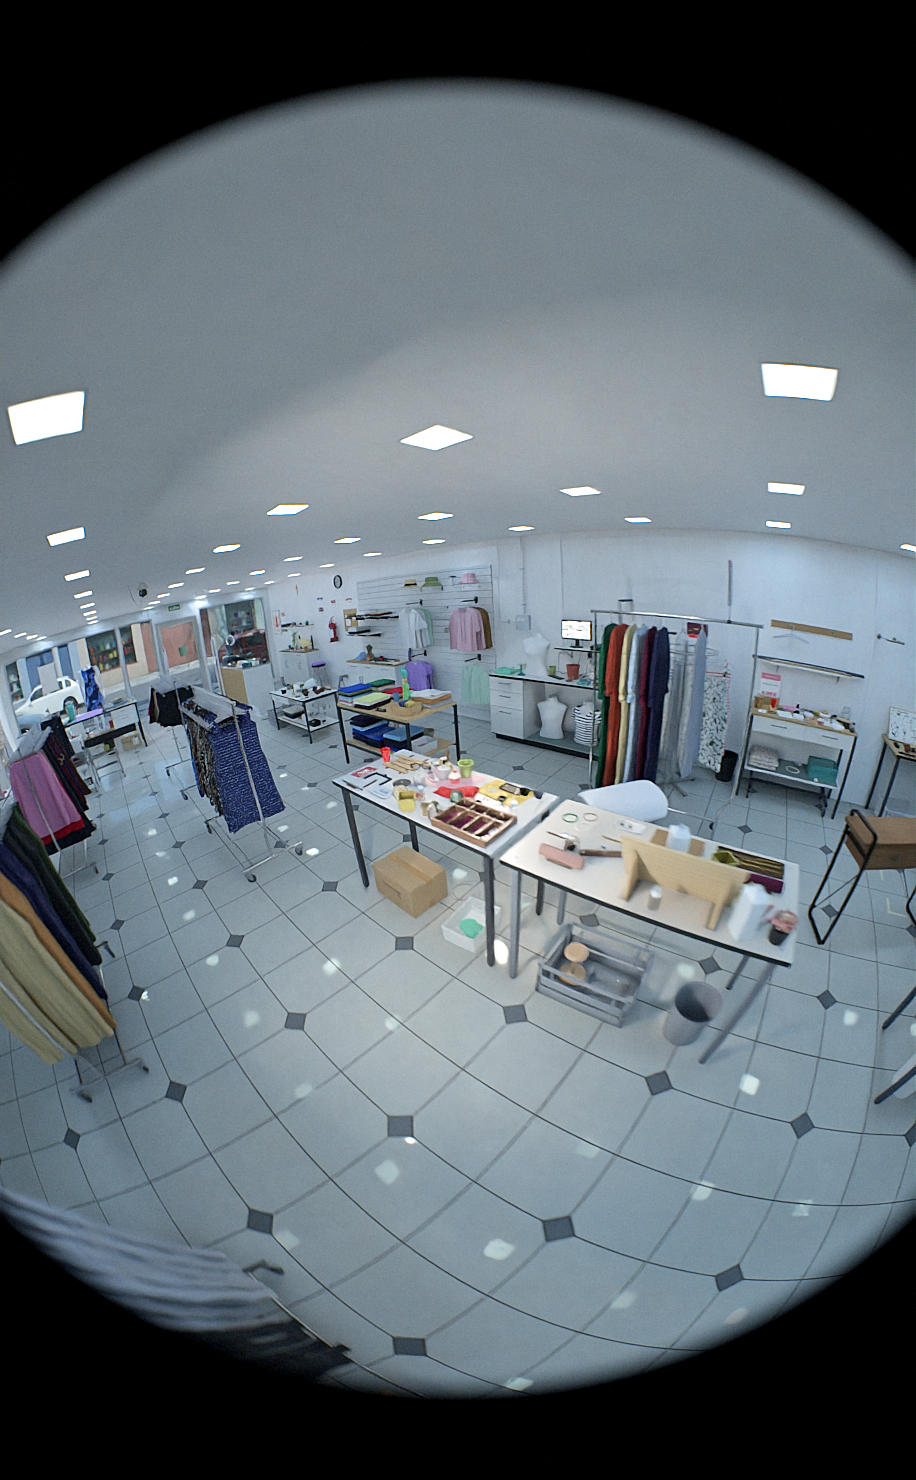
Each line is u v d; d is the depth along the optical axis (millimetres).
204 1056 1348
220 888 2639
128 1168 588
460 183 154
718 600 3349
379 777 2416
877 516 1246
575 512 2959
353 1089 1317
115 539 1589
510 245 302
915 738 2115
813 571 2583
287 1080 1320
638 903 1289
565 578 4398
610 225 213
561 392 902
